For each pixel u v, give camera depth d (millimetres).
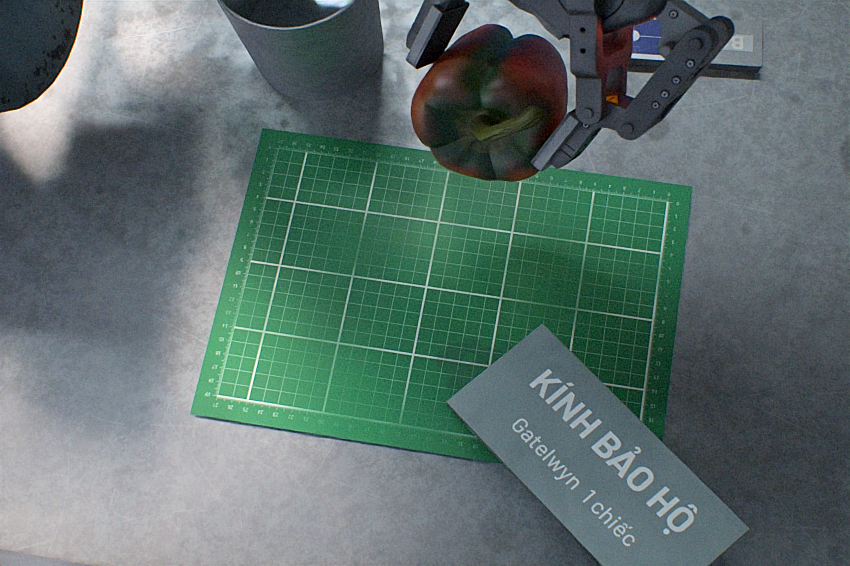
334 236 556
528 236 552
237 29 505
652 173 563
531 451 459
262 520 514
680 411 523
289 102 584
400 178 565
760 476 512
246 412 529
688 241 550
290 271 551
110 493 521
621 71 352
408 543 508
